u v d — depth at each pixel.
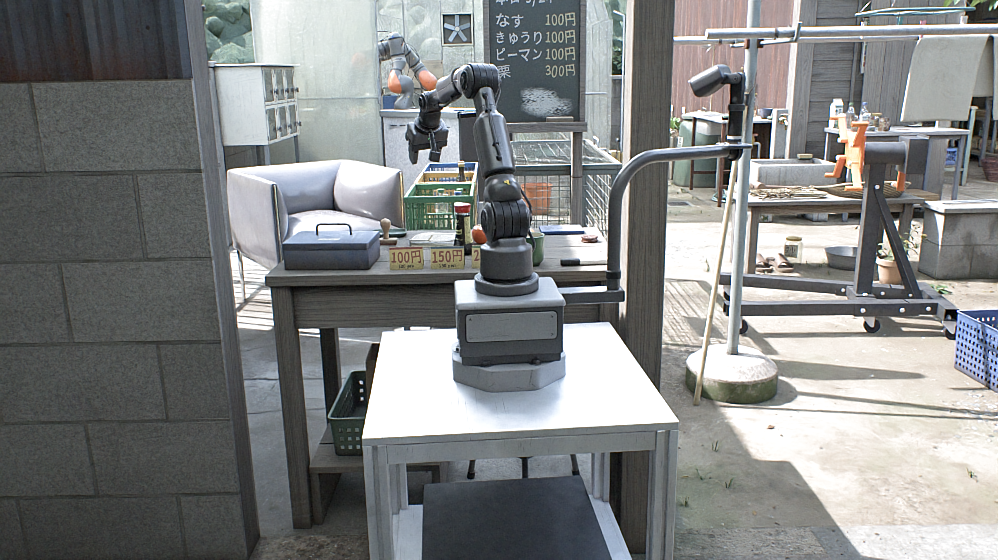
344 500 2.231
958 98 2.976
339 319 1.964
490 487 1.810
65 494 1.897
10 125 1.672
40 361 1.809
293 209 4.114
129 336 1.794
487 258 1.487
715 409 2.780
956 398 2.835
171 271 1.755
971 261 4.359
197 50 1.686
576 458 2.324
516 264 1.478
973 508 2.135
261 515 2.162
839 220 6.100
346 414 2.282
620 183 1.466
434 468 2.065
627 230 1.753
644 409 1.387
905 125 6.267
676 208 6.741
